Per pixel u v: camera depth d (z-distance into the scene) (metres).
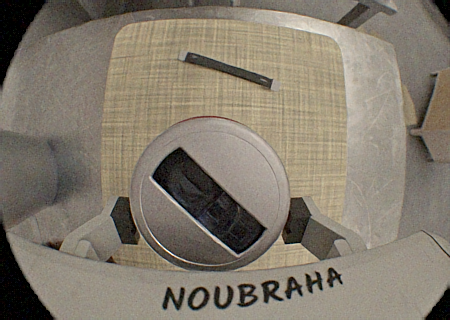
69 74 0.200
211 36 0.221
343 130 0.245
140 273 0.052
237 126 0.082
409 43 1.265
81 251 0.060
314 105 0.239
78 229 0.069
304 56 0.236
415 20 1.292
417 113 1.273
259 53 0.229
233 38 0.225
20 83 0.184
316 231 0.091
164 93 0.217
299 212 0.095
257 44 0.228
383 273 0.052
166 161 0.087
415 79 1.270
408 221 1.289
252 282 0.053
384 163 0.258
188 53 0.214
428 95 1.299
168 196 0.079
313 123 0.239
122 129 0.212
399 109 0.261
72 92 0.202
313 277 0.054
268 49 0.230
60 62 0.196
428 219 1.338
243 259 0.084
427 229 1.344
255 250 0.084
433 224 1.358
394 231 0.266
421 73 1.285
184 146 0.079
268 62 0.230
